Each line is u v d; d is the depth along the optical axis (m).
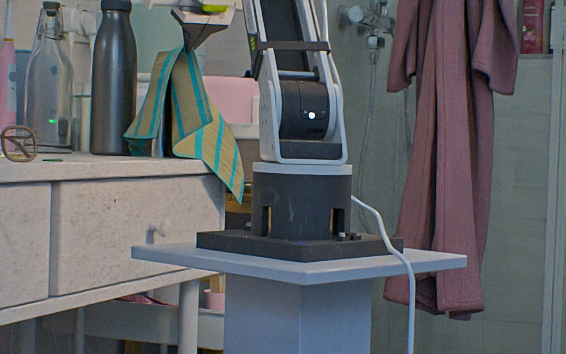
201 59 2.286
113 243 1.379
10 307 1.197
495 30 2.185
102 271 1.358
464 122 2.126
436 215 2.105
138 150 1.637
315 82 1.053
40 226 1.232
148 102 1.551
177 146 1.568
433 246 2.123
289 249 0.955
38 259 1.231
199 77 1.531
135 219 1.428
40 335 1.965
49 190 1.246
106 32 1.608
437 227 2.104
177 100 1.545
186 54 1.567
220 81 1.759
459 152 2.115
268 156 1.032
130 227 1.417
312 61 1.106
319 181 0.997
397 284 2.161
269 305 1.001
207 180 1.618
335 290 1.007
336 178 1.006
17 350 1.770
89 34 2.027
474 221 2.230
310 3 1.152
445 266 1.021
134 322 1.806
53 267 1.275
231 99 1.764
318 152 1.014
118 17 1.614
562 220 3.094
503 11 2.136
